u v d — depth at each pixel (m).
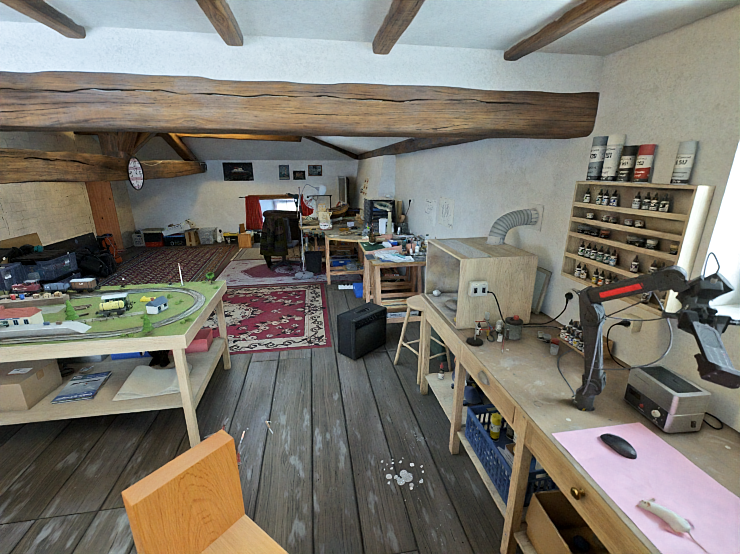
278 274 5.711
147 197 7.944
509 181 2.451
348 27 1.298
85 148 6.425
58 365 2.511
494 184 2.652
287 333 3.651
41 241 5.266
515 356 1.648
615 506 0.913
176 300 2.413
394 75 1.502
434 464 2.035
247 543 1.141
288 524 1.691
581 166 1.797
